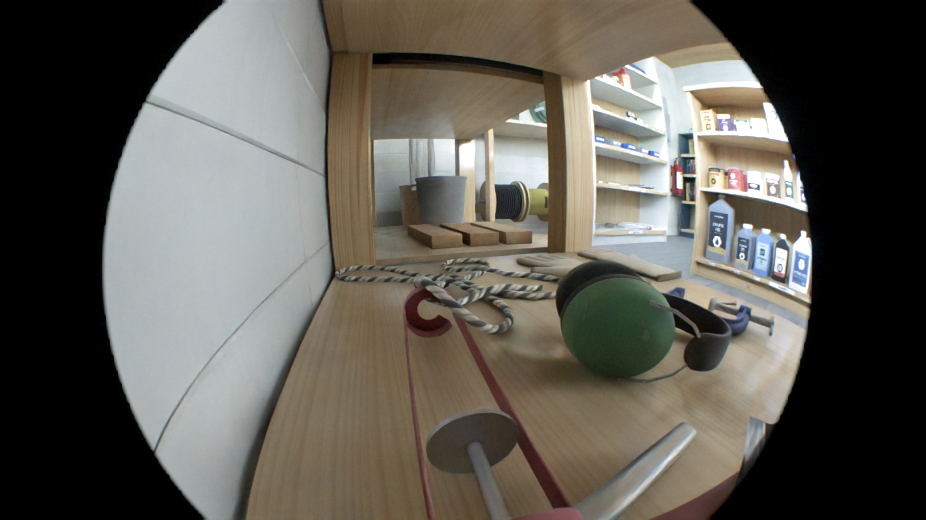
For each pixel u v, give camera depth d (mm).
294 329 287
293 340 277
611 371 185
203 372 105
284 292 268
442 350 265
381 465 132
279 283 256
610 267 236
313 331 299
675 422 135
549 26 377
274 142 235
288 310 275
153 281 70
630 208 2602
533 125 1716
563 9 310
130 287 52
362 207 563
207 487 61
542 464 103
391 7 320
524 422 166
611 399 176
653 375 193
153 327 66
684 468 95
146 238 65
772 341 172
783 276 630
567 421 162
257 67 156
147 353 58
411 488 118
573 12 312
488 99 849
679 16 194
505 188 1897
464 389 206
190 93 77
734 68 1335
